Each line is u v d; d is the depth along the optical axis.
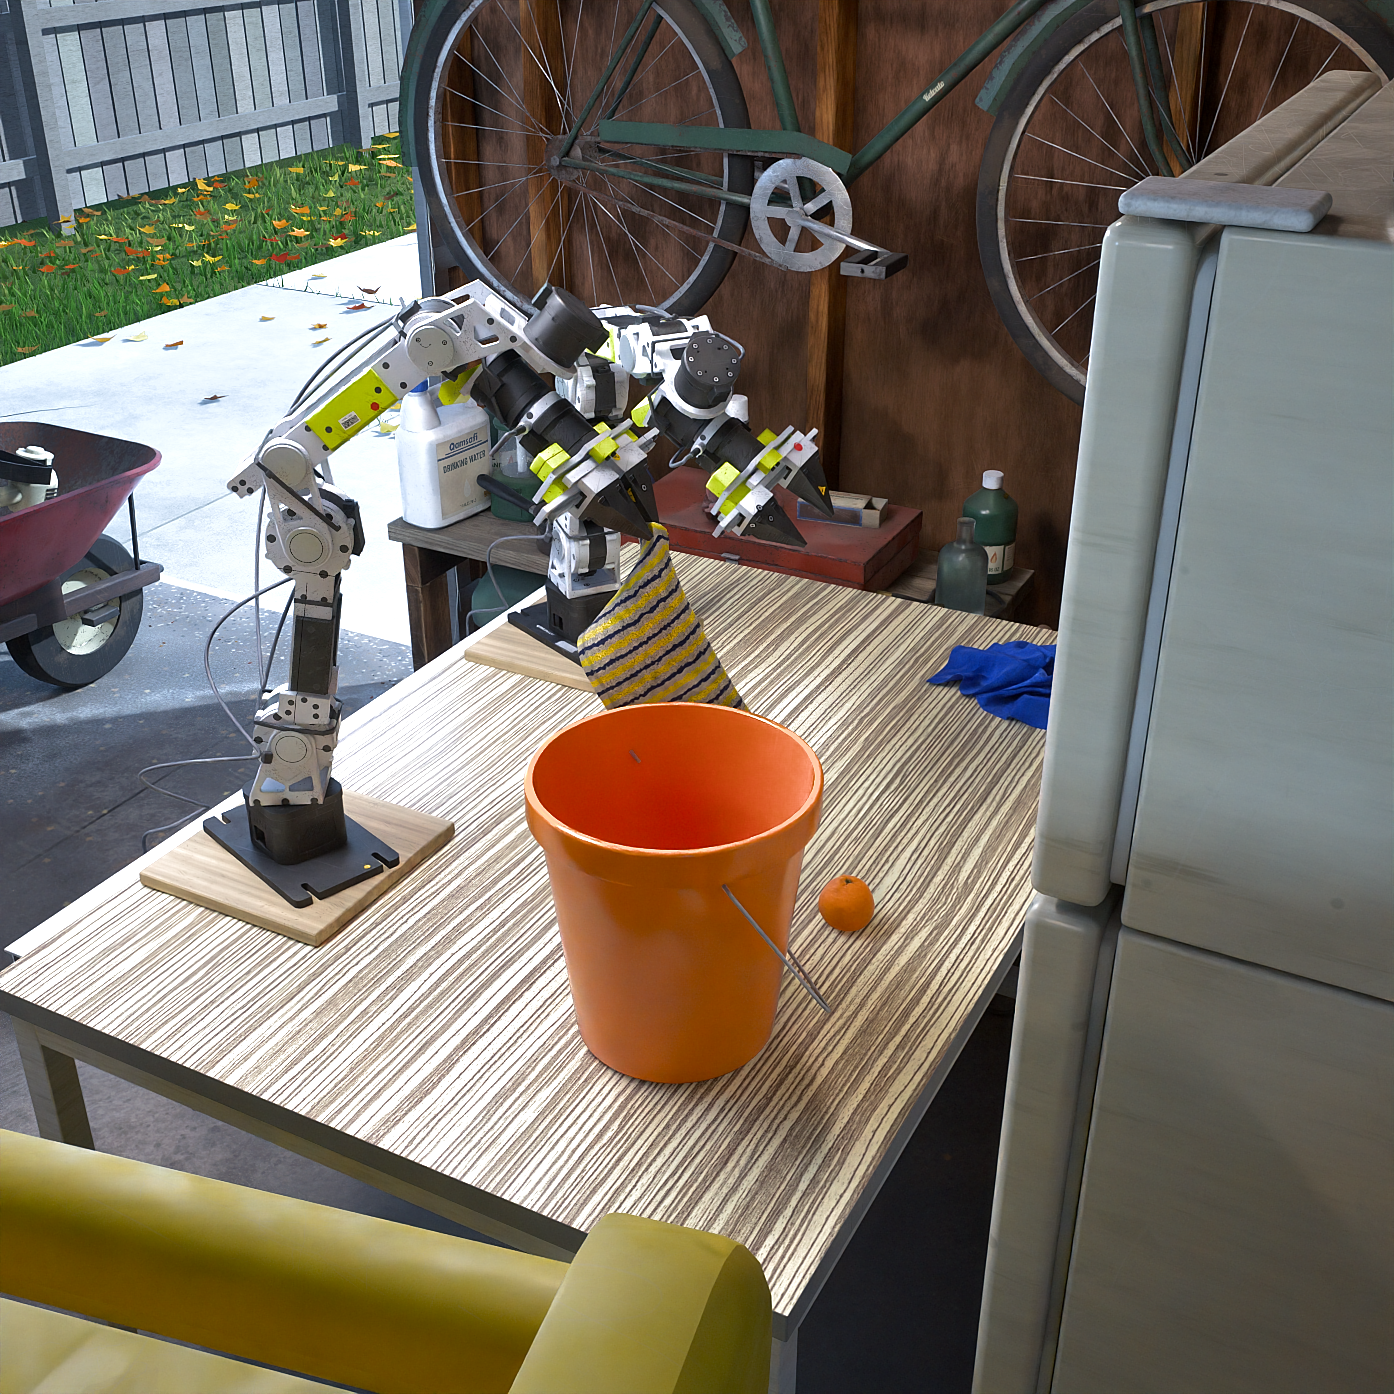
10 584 3.387
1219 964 1.046
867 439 3.192
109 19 8.310
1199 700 0.976
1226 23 2.587
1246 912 1.021
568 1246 1.350
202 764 3.559
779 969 1.482
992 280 2.518
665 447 3.422
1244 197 0.864
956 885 1.763
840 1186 1.376
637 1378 0.608
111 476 3.687
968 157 2.869
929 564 3.013
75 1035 1.579
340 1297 0.691
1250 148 1.081
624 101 3.134
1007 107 2.399
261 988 1.609
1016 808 1.900
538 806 1.384
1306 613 0.923
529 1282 0.687
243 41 9.208
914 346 3.065
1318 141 1.165
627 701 1.613
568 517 2.119
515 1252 0.710
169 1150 2.529
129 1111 2.605
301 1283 0.696
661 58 3.062
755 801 1.548
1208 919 1.036
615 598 1.587
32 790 3.465
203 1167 2.497
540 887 1.761
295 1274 0.698
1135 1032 1.098
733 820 1.571
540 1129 1.436
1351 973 1.004
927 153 2.900
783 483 1.828
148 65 8.654
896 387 3.117
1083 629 0.992
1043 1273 1.233
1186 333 0.901
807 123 2.981
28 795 3.447
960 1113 2.598
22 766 3.553
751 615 2.360
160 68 8.727
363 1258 0.700
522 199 3.333
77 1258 0.720
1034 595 3.163
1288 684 0.946
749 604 2.393
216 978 1.623
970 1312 2.253
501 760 1.998
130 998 1.596
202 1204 0.726
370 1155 1.430
